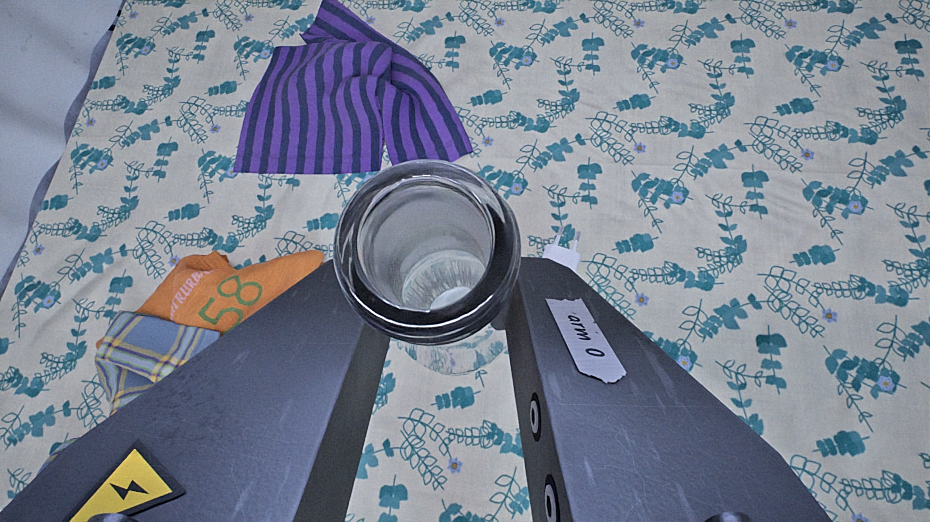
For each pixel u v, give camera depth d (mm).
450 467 365
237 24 533
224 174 471
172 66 522
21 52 461
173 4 552
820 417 352
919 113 421
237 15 537
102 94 518
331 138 470
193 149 484
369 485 366
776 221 402
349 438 68
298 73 469
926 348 360
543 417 63
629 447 56
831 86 437
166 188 472
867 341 365
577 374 67
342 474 65
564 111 456
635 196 421
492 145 452
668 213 413
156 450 52
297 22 525
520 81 472
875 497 333
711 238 403
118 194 475
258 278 408
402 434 376
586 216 420
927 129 415
